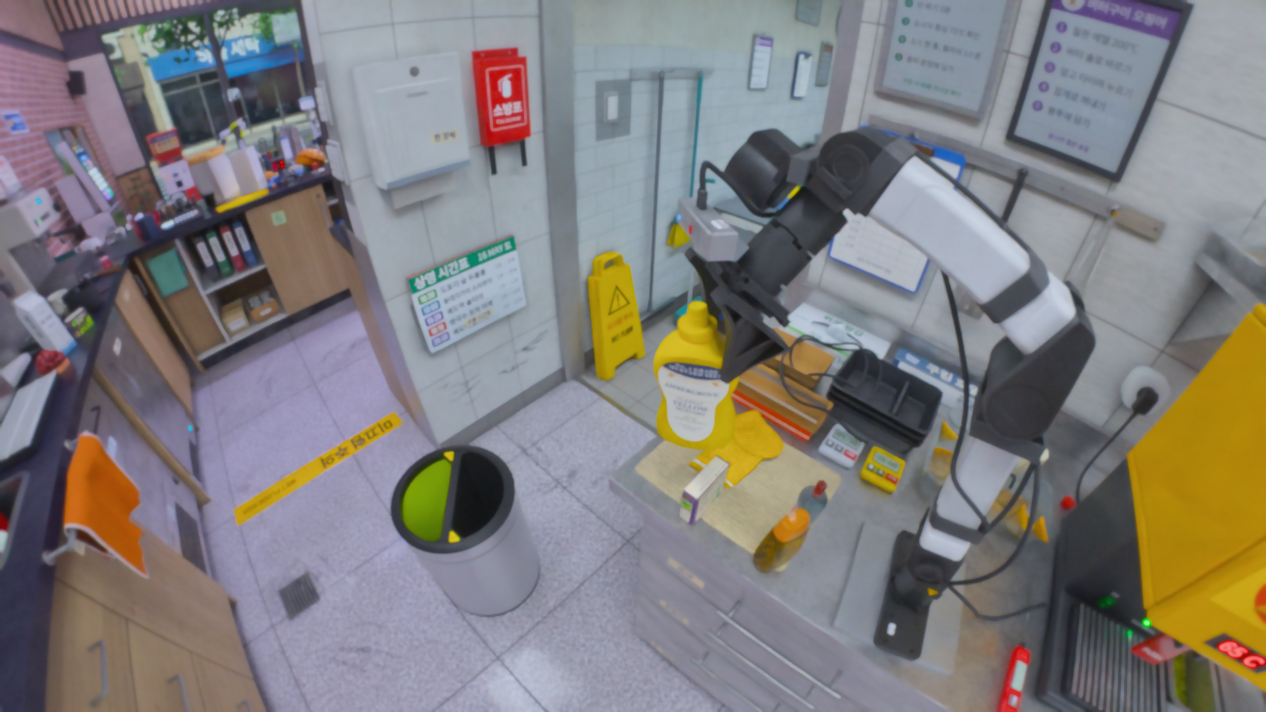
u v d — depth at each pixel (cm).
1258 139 31.8
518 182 147.2
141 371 130.3
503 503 109.4
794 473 71.3
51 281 104.5
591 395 213.2
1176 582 27.0
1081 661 38.6
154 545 83.3
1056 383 26.6
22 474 52.2
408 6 90.0
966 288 30.8
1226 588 21.5
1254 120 31.3
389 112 93.3
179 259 176.7
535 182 152.7
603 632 127.3
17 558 39.9
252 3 352.4
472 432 184.9
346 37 83.2
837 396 78.5
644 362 233.7
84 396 77.1
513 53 119.9
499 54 116.7
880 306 95.4
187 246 192.0
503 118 125.2
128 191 337.2
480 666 115.3
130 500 71.6
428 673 111.2
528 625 127.5
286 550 135.8
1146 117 41.9
